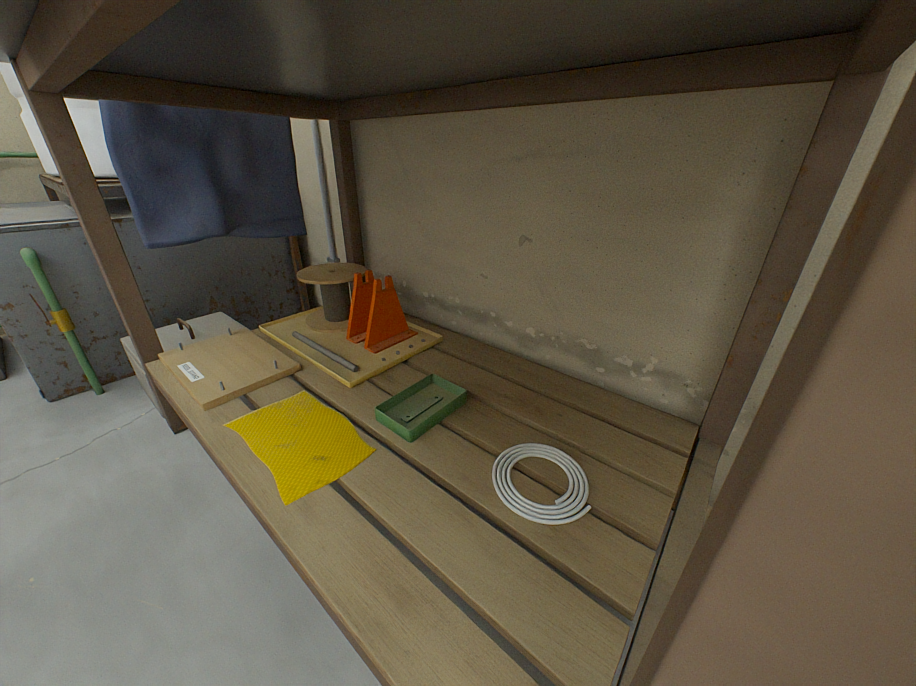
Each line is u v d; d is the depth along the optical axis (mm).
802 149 519
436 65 607
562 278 825
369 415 694
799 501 74
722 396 630
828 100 445
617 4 359
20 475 827
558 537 475
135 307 813
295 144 1338
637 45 487
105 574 635
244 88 842
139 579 628
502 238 894
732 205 589
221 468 623
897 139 67
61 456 880
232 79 743
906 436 60
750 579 85
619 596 412
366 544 463
